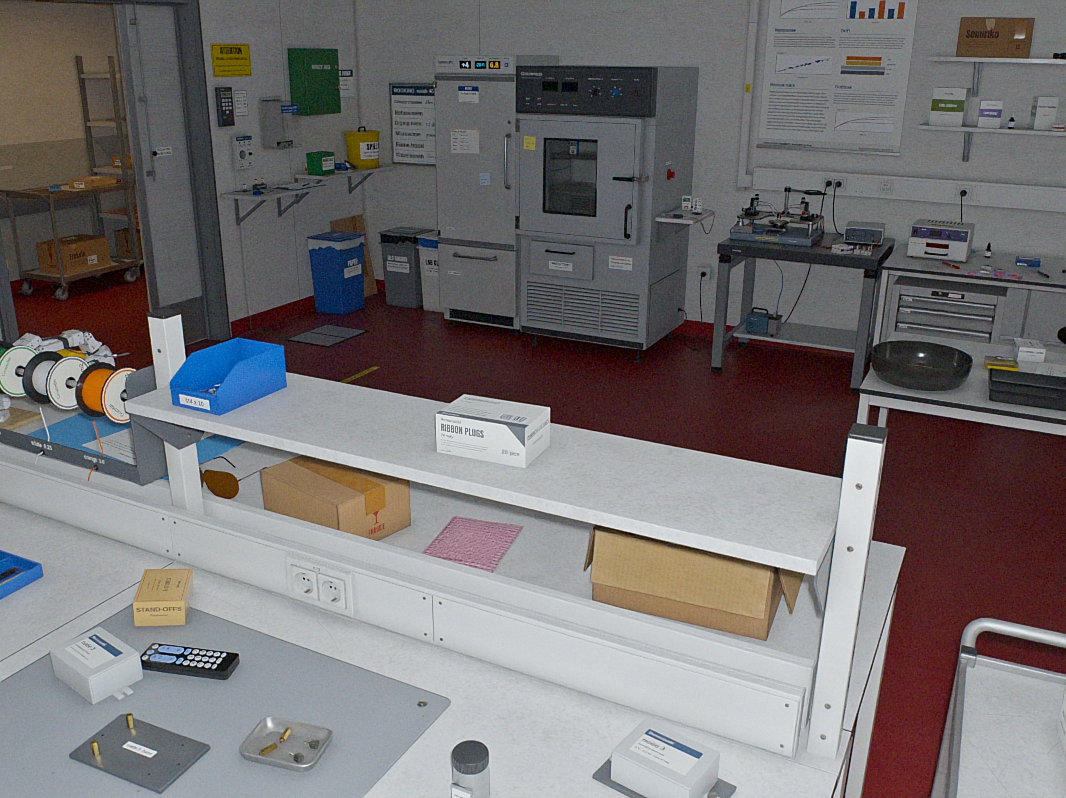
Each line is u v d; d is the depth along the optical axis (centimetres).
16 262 749.4
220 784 121.3
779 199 595.7
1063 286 469.5
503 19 644.4
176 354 165.5
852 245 545.8
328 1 668.6
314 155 654.9
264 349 163.4
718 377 564.3
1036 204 523.7
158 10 553.8
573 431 145.5
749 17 567.6
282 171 656.1
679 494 124.8
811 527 116.2
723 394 535.9
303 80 641.7
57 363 175.6
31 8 724.2
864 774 192.1
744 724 128.5
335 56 662.6
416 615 150.8
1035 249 537.2
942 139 542.7
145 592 155.5
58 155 767.0
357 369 573.8
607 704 137.7
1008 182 533.5
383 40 691.9
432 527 189.4
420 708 136.3
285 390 162.3
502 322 645.6
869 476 113.2
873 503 114.1
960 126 512.2
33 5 725.2
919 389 315.0
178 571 162.7
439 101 610.9
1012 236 540.8
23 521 189.9
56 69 752.2
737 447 463.1
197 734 130.3
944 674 291.8
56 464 196.1
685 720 132.8
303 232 685.9
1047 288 477.2
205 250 610.8
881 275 547.3
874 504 114.7
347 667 145.3
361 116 720.2
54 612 158.8
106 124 771.3
